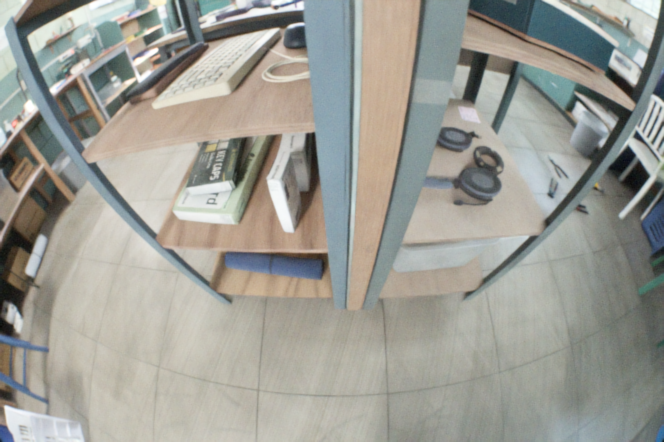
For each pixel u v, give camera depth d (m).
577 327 0.622
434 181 0.473
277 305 0.812
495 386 0.574
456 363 0.650
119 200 0.370
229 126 0.249
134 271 0.884
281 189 0.378
